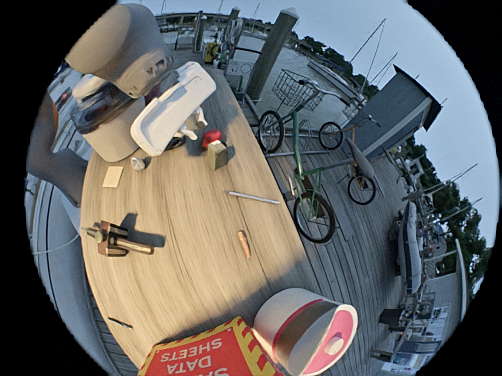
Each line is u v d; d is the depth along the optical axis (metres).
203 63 2.299
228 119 0.430
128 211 0.212
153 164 0.278
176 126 0.186
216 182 0.325
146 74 0.089
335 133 1.897
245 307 0.228
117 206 0.201
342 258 1.391
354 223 1.714
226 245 0.276
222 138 0.386
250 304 0.234
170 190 0.274
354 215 1.788
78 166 0.173
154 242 0.217
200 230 0.268
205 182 0.315
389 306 1.342
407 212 1.952
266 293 0.257
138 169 0.244
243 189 0.344
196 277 0.224
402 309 0.880
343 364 0.598
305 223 1.399
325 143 2.255
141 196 0.239
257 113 1.796
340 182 1.942
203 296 0.210
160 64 0.096
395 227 1.920
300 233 1.329
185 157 0.320
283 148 1.746
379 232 1.940
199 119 0.237
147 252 0.170
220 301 0.218
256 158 0.399
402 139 2.465
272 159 1.592
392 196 2.988
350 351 0.753
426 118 1.123
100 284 0.100
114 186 0.207
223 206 0.308
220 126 0.404
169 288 0.190
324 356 0.096
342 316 0.142
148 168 0.268
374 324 1.070
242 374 0.055
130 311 0.116
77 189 0.177
